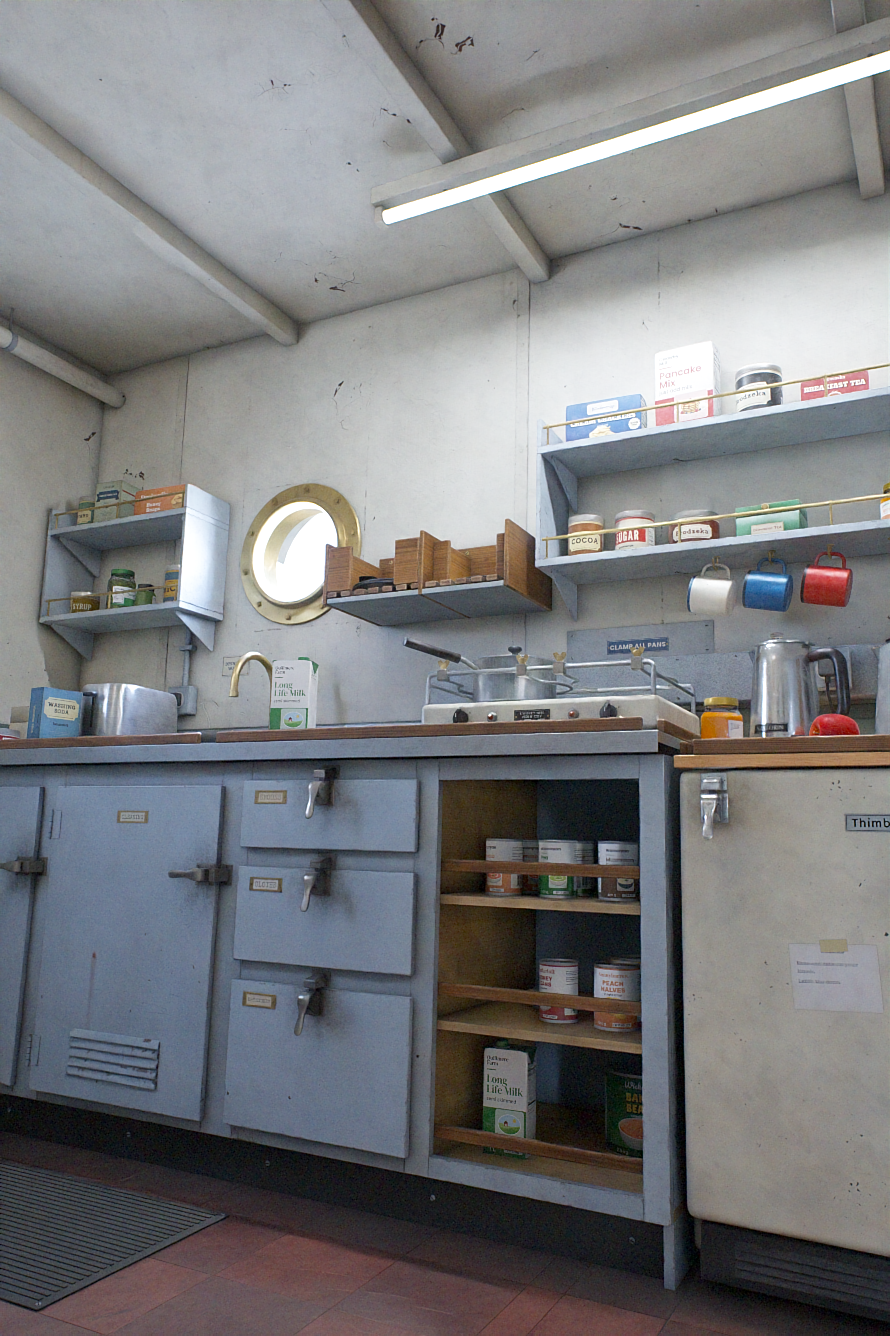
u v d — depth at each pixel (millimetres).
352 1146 1866
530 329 2657
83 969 2245
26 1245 1705
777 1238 1559
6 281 2843
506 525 2277
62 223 2566
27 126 2160
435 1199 1845
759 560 2225
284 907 2024
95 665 3200
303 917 2000
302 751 2040
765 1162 1557
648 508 2419
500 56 1987
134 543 3184
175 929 2144
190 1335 1423
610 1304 1551
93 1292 1550
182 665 3029
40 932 2348
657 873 1705
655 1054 1658
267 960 2022
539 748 1800
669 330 2471
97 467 3342
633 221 2494
